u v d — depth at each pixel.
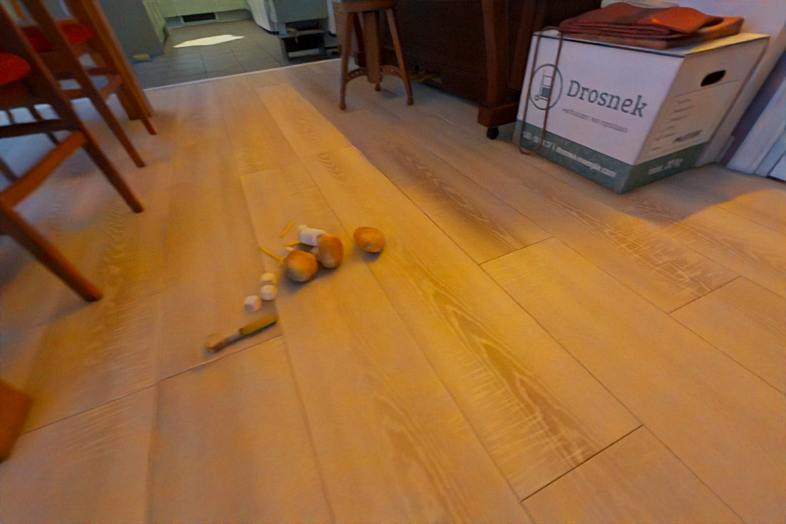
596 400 0.546
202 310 0.751
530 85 1.149
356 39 2.162
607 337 0.633
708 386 0.551
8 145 1.678
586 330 0.647
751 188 0.975
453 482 0.473
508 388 0.570
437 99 1.796
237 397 0.589
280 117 1.736
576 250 0.822
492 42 1.100
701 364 0.581
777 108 0.936
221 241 0.945
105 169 0.987
